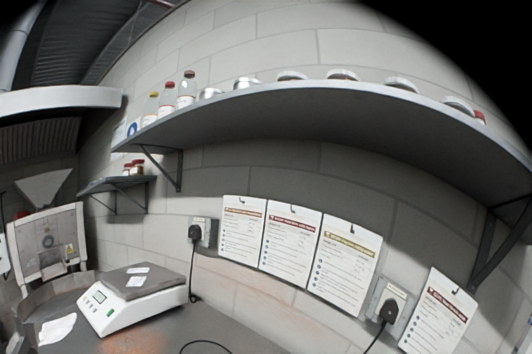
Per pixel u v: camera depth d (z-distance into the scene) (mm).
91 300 658
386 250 272
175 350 566
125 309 578
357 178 227
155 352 557
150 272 702
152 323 658
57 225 1022
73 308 728
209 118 232
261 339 627
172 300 688
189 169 535
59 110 430
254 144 339
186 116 224
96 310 613
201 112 205
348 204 285
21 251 921
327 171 269
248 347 593
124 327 636
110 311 573
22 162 709
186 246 747
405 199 168
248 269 602
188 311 725
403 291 255
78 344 563
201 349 575
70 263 1275
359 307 376
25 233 871
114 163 797
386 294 292
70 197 1345
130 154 674
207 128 292
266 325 647
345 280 378
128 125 547
